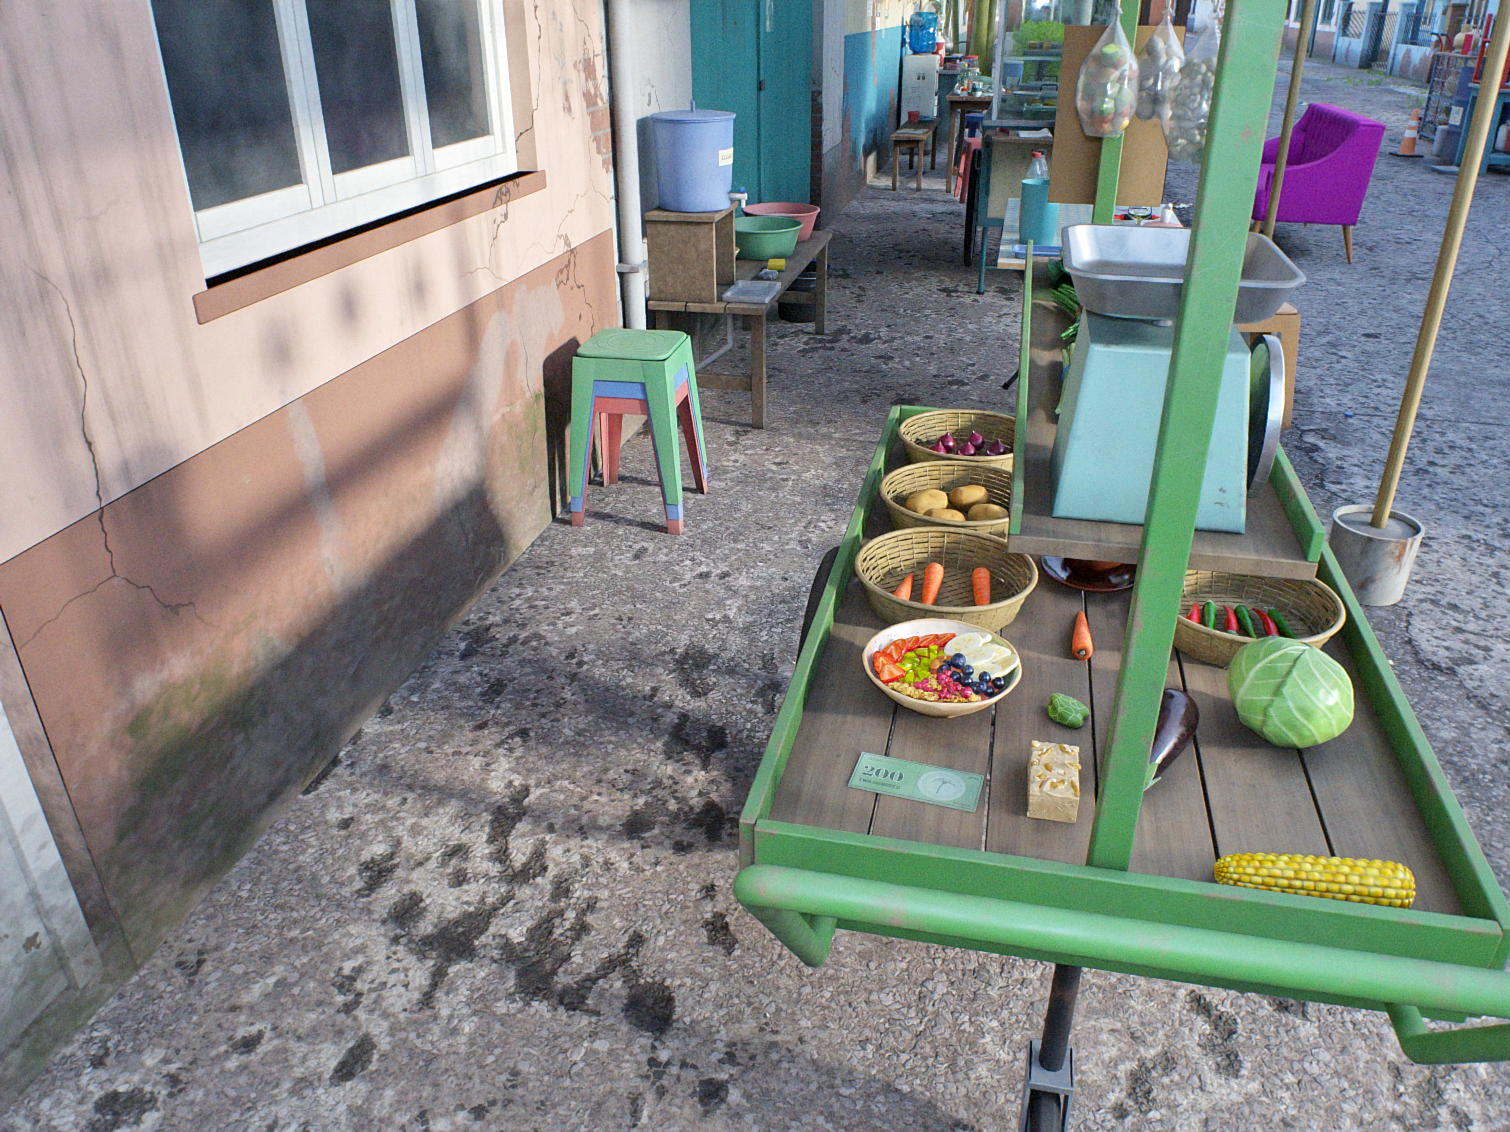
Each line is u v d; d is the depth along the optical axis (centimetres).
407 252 242.5
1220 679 144.3
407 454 250.6
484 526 292.7
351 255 220.7
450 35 266.8
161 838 183.6
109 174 159.6
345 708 235.6
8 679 154.9
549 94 305.6
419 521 258.9
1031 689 142.7
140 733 176.8
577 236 335.7
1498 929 98.6
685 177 372.8
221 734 196.5
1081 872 106.4
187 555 183.7
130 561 171.2
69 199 153.1
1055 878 106.7
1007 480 203.7
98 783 168.8
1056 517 101.6
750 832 114.1
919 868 110.0
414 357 249.3
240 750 202.2
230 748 199.4
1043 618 158.9
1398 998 59.8
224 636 194.9
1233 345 92.9
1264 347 97.9
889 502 180.7
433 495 264.2
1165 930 62.8
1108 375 94.2
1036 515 102.0
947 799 123.0
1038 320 163.1
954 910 64.8
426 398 256.4
